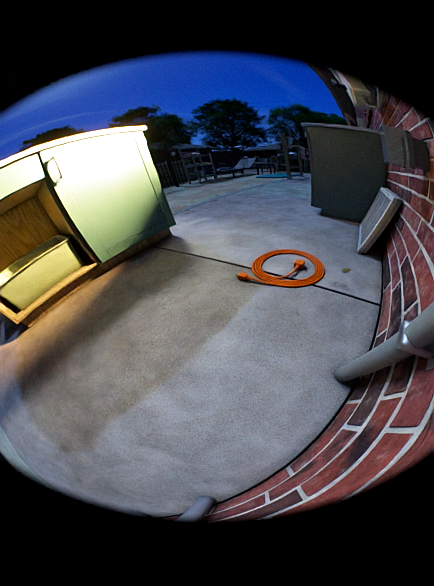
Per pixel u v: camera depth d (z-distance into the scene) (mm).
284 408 318
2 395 318
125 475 146
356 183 783
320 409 290
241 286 682
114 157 569
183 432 296
